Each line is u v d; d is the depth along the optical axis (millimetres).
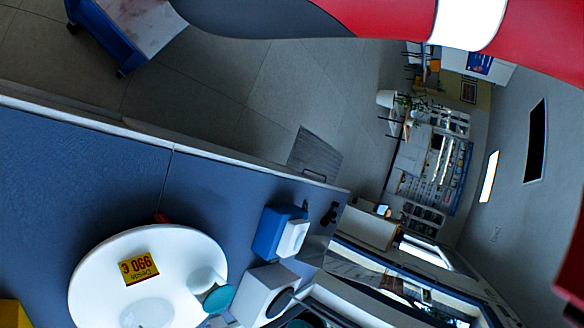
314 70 1445
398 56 3224
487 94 3895
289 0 76
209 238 331
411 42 3449
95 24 314
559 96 748
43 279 144
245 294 514
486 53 63
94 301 182
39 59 299
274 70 1159
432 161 4847
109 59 518
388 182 5159
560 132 795
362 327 840
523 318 651
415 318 845
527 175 1502
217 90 933
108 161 217
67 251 182
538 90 1244
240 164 412
